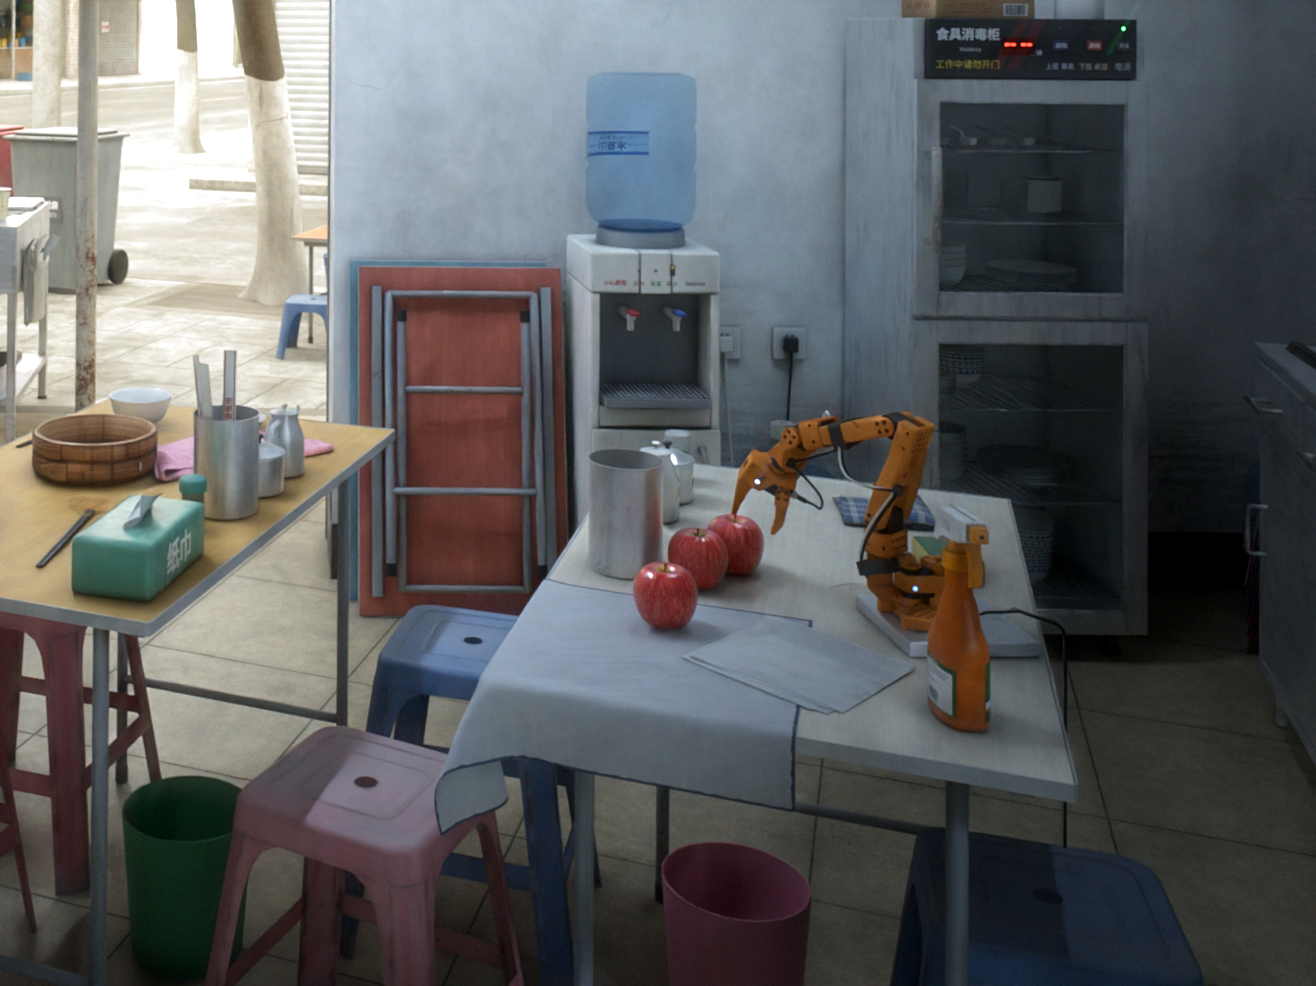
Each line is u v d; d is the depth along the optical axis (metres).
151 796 2.491
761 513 2.338
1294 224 4.012
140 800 2.474
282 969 2.356
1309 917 2.516
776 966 2.125
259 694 3.329
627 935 2.451
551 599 1.973
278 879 2.605
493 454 3.836
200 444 2.305
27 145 8.351
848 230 3.948
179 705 3.272
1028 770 1.527
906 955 1.955
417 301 3.904
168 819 2.504
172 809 2.507
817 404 4.020
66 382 6.247
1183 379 4.012
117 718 2.937
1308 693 2.889
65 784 2.585
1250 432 4.009
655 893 2.548
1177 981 1.625
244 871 1.968
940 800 2.891
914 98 3.548
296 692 3.341
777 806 1.593
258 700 2.831
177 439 2.734
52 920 2.480
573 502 3.856
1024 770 1.527
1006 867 1.844
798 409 4.021
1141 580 3.521
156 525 2.031
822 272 4.023
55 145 8.283
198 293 8.379
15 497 2.390
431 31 4.037
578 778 1.744
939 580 1.858
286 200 8.123
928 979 1.717
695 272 3.657
